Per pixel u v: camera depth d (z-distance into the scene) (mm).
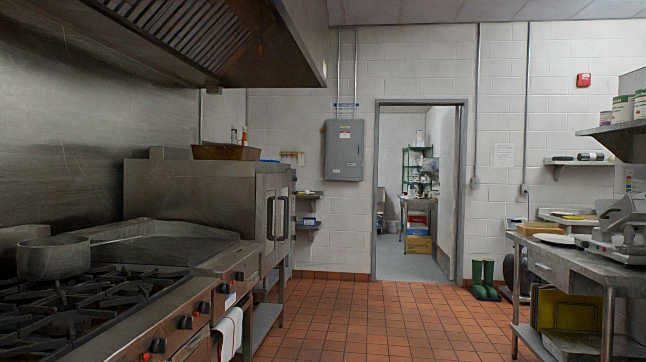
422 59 4305
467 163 4275
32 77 1693
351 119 4311
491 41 4209
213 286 1407
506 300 3895
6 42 1569
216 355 1775
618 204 1725
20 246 1290
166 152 2505
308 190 4341
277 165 2674
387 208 8355
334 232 4480
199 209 2206
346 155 4323
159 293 1251
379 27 4353
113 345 903
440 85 4288
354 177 4324
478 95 4224
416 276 4716
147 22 2139
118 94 2269
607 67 4072
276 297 3844
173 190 2222
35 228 1490
